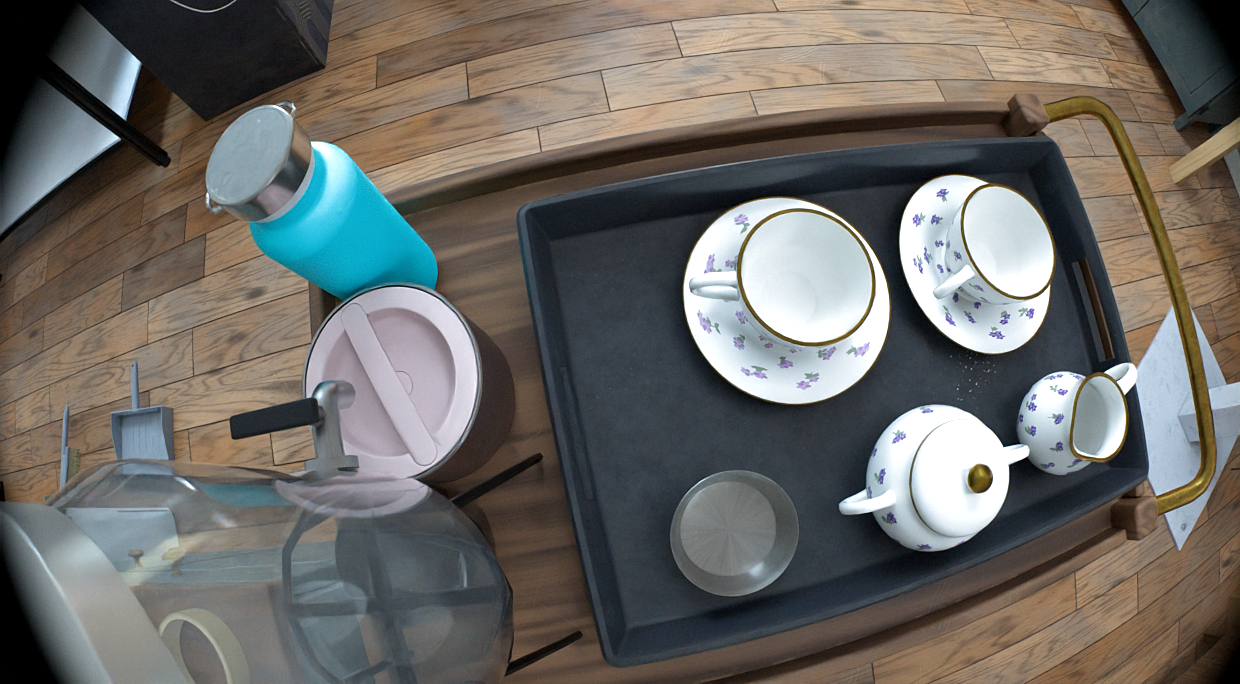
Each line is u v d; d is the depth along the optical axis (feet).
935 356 1.367
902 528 1.107
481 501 1.342
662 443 1.337
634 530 1.304
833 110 1.431
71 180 3.577
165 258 4.061
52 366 3.900
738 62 4.274
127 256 4.081
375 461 1.044
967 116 1.464
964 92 4.255
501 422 1.250
